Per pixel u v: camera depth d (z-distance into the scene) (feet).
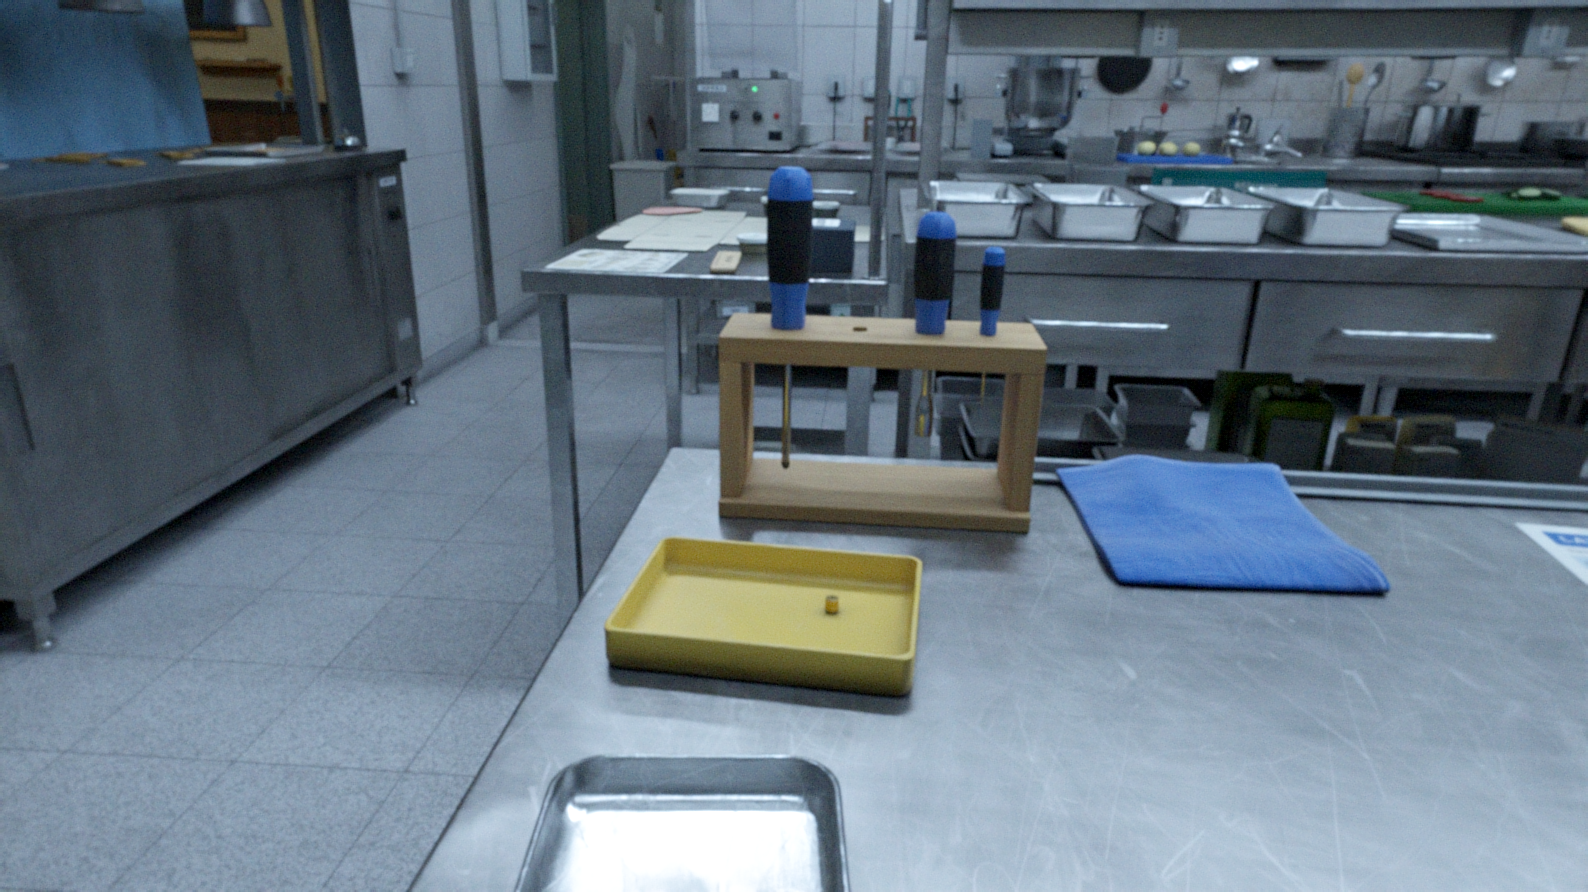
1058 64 12.199
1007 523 2.135
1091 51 6.335
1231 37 6.244
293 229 9.594
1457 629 1.800
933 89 6.517
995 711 1.531
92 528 7.233
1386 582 1.908
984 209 5.516
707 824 1.274
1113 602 1.863
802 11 13.172
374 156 10.732
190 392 8.168
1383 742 1.484
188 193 7.924
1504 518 2.271
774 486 2.260
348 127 11.439
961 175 7.511
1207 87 13.053
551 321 5.697
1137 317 5.523
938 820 1.303
